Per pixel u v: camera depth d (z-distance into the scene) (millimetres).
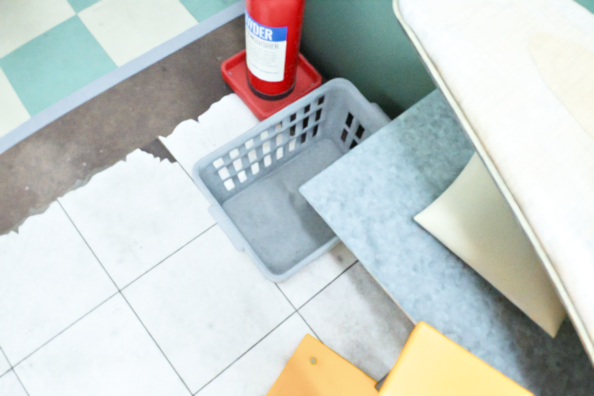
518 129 427
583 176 416
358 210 719
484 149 447
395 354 1241
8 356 1155
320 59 1493
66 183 1343
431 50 470
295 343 1231
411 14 477
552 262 409
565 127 434
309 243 1329
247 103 1451
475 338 663
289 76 1400
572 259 388
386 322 1270
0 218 1288
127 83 1473
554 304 620
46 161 1357
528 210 415
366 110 1241
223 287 1267
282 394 1171
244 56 1506
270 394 1169
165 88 1478
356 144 1462
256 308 1255
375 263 690
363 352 1236
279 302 1265
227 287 1268
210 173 1191
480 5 480
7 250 1254
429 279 688
